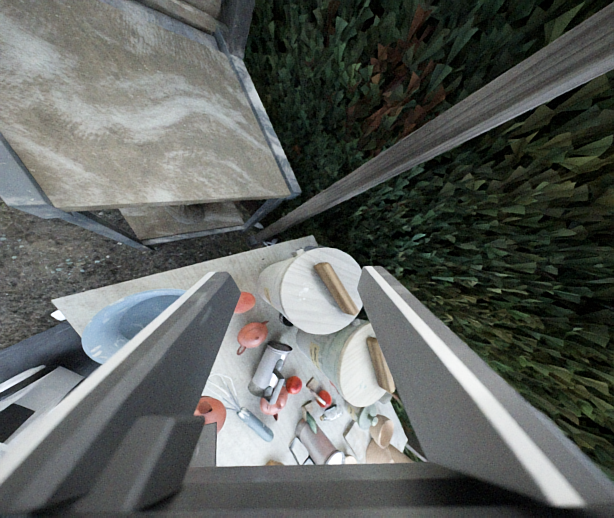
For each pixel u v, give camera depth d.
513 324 0.473
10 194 0.259
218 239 1.169
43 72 0.303
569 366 0.432
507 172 0.384
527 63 0.200
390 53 0.408
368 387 0.416
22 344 0.605
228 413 0.448
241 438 0.459
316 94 0.624
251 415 0.452
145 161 0.371
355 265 0.443
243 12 0.421
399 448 0.824
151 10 0.415
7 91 0.279
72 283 0.788
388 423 0.717
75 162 0.313
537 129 0.375
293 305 0.323
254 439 0.477
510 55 0.305
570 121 0.304
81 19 0.340
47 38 0.311
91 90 0.336
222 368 0.453
